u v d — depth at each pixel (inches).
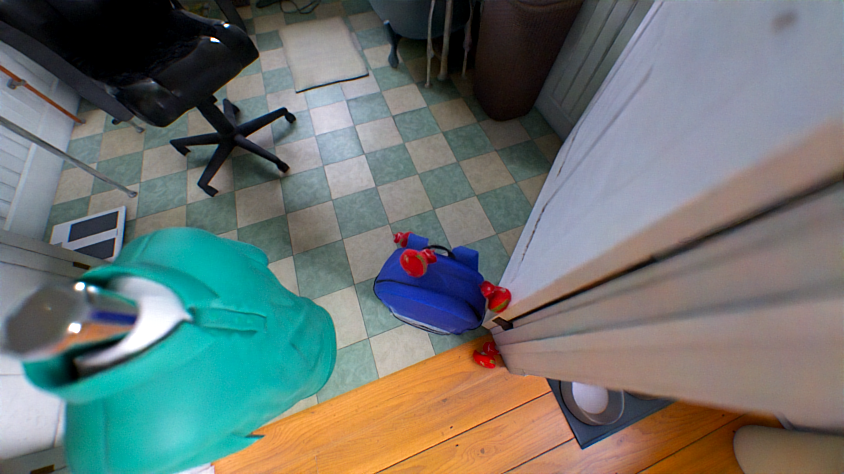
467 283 28.02
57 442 29.84
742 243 8.74
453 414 36.78
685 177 9.52
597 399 37.07
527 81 51.13
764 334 8.45
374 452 35.02
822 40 6.81
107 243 46.67
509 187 52.94
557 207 29.61
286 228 49.18
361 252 47.09
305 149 57.31
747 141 7.56
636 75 23.90
